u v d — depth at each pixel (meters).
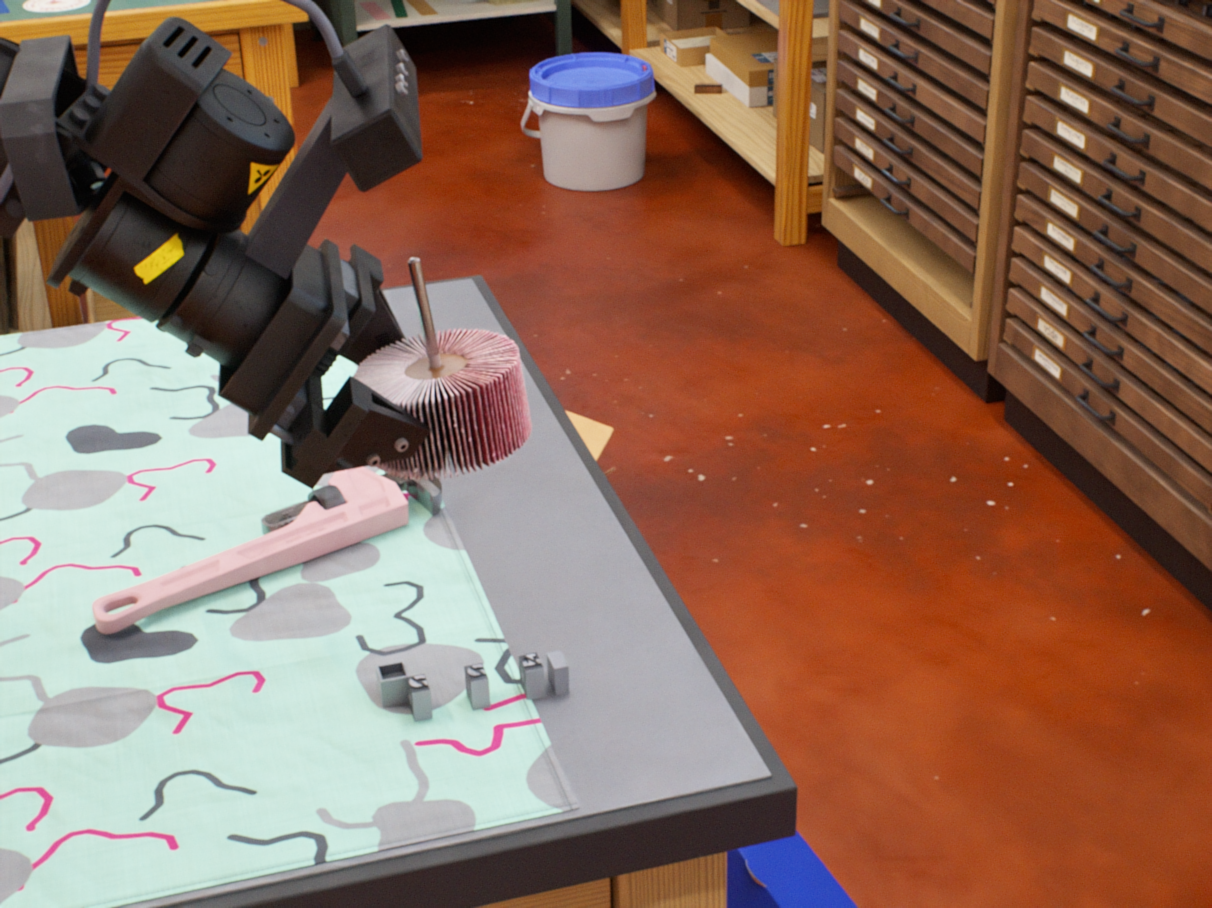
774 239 4.157
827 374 3.533
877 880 2.268
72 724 1.097
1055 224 2.981
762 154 4.253
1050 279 3.060
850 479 3.166
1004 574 2.884
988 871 2.278
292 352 0.797
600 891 1.080
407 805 1.023
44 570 1.254
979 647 2.708
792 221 4.091
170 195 0.765
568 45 5.225
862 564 2.921
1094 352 2.940
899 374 3.526
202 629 1.185
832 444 3.281
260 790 1.038
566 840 1.002
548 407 1.456
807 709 2.584
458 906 1.002
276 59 2.696
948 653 2.697
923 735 2.524
